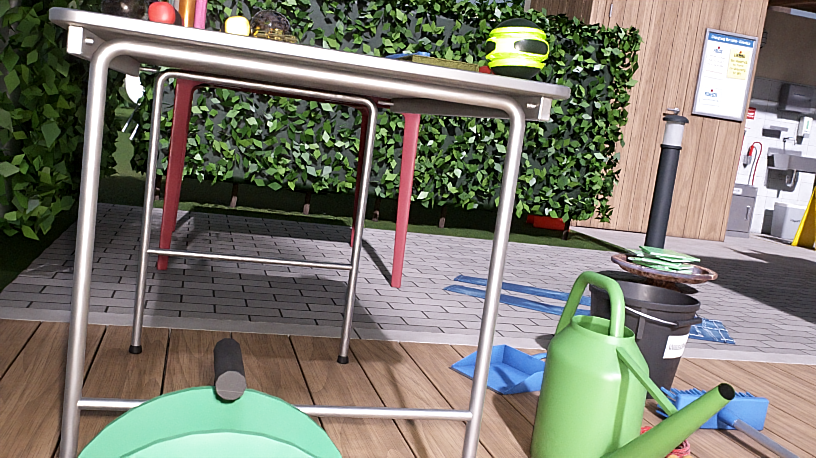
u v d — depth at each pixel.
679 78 6.533
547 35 5.007
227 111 4.582
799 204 8.564
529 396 1.957
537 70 1.109
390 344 2.259
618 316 1.439
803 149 8.465
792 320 3.497
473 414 1.184
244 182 4.688
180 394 0.765
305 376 1.887
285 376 1.866
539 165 5.130
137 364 1.814
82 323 1.020
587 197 5.254
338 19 4.659
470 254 4.194
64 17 0.908
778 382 2.406
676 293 2.214
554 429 1.473
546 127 5.101
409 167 3.015
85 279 1.013
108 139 3.725
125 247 3.156
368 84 1.065
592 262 4.506
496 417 1.778
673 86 6.531
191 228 3.837
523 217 6.707
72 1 2.420
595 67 5.071
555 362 1.491
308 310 2.527
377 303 2.756
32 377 1.651
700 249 6.005
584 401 1.418
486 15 5.016
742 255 5.973
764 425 1.974
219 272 2.920
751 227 8.454
